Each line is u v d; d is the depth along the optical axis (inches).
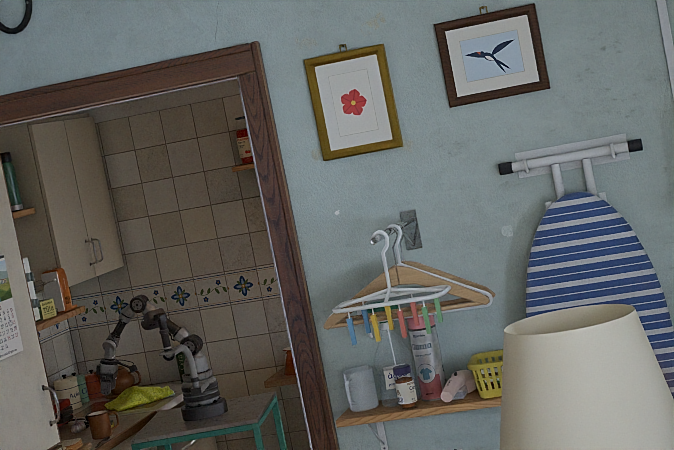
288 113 142.37
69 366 263.44
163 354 209.12
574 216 132.65
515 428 97.53
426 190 139.78
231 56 142.61
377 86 139.44
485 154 137.89
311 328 143.75
